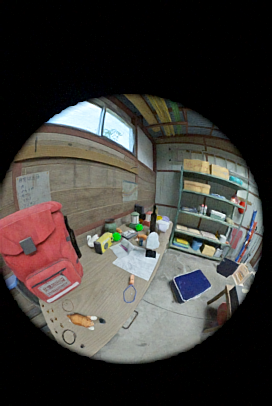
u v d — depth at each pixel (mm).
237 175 501
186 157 1130
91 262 457
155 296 832
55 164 271
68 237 259
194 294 613
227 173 543
